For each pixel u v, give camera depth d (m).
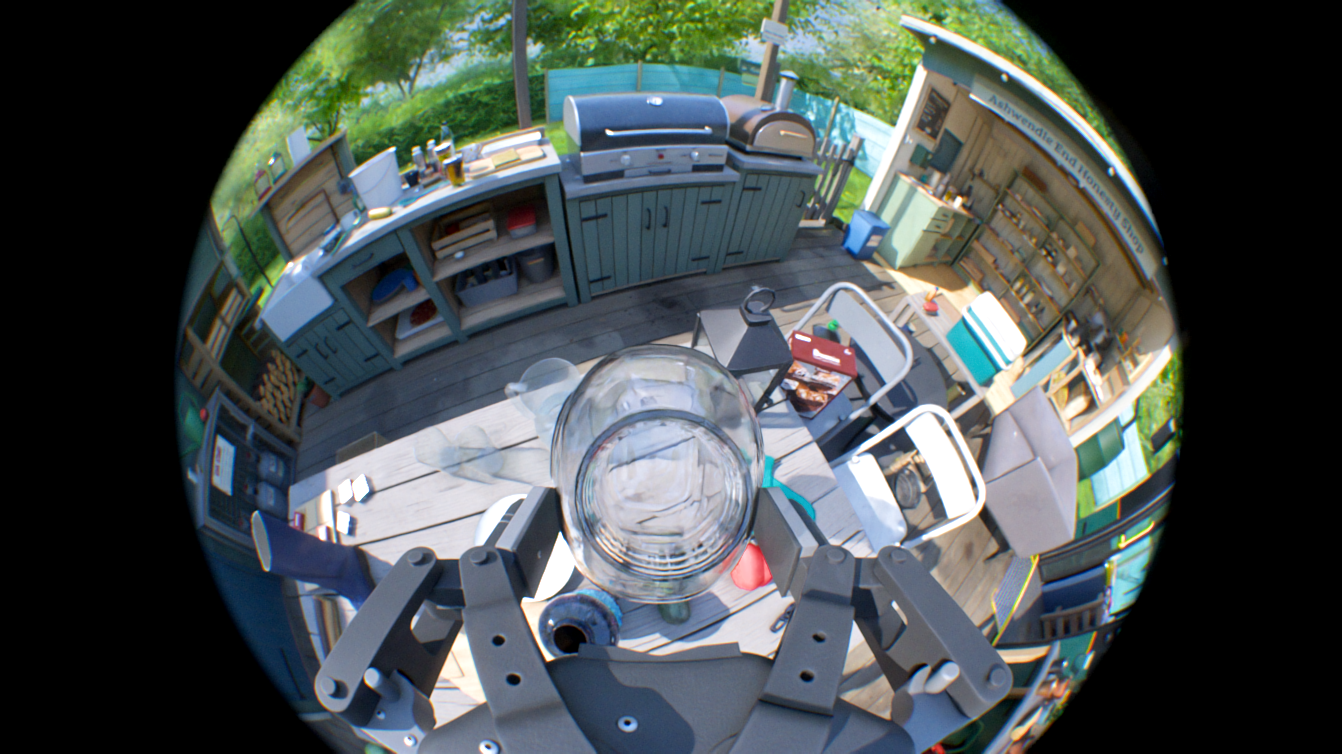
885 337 0.866
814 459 0.620
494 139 1.102
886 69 3.086
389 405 1.286
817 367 0.775
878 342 0.900
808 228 2.627
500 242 1.295
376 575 0.359
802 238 2.491
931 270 2.742
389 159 0.701
